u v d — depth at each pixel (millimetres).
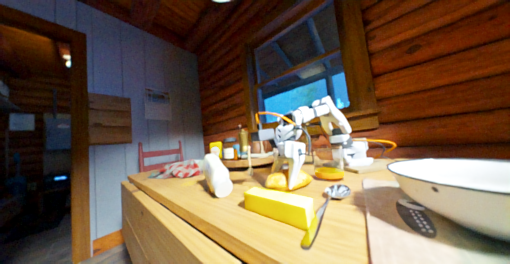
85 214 1167
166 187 447
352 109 927
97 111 1287
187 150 1908
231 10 1554
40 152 2373
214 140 1925
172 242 248
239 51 1592
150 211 347
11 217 1717
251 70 1491
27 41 1883
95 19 1361
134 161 1459
